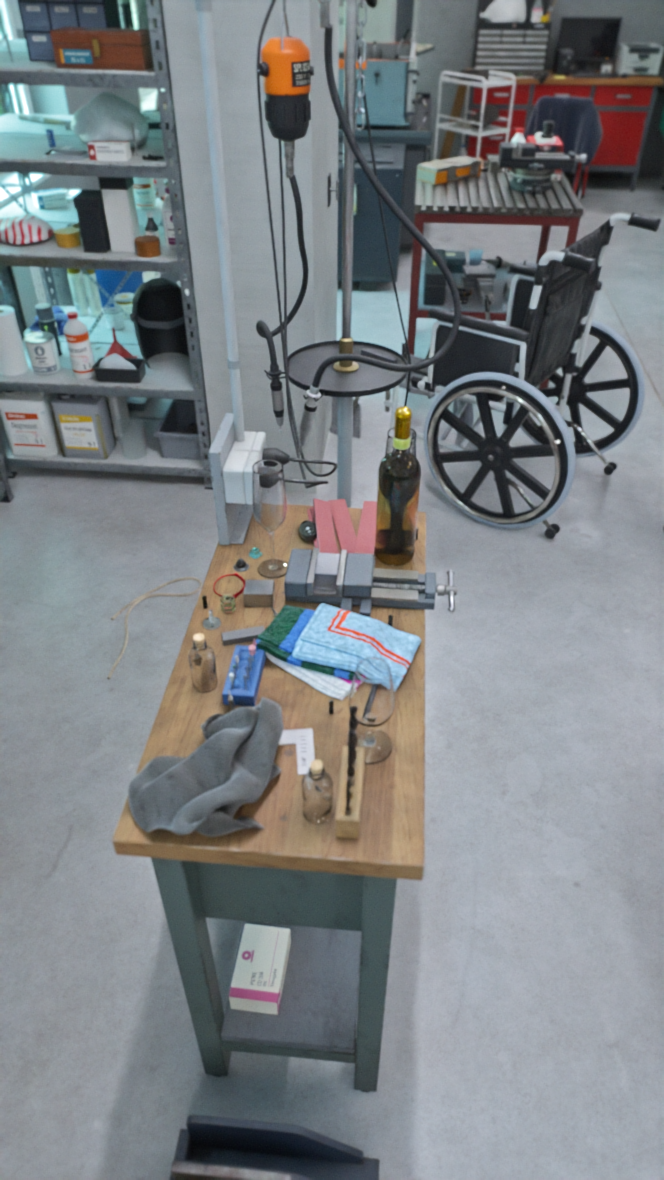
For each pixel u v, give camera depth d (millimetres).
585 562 2886
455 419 2903
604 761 2181
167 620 2625
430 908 1845
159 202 3272
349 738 969
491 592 2749
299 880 1166
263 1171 1254
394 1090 1555
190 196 2564
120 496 3213
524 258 5684
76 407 3100
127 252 2746
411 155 5294
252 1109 1529
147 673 2433
